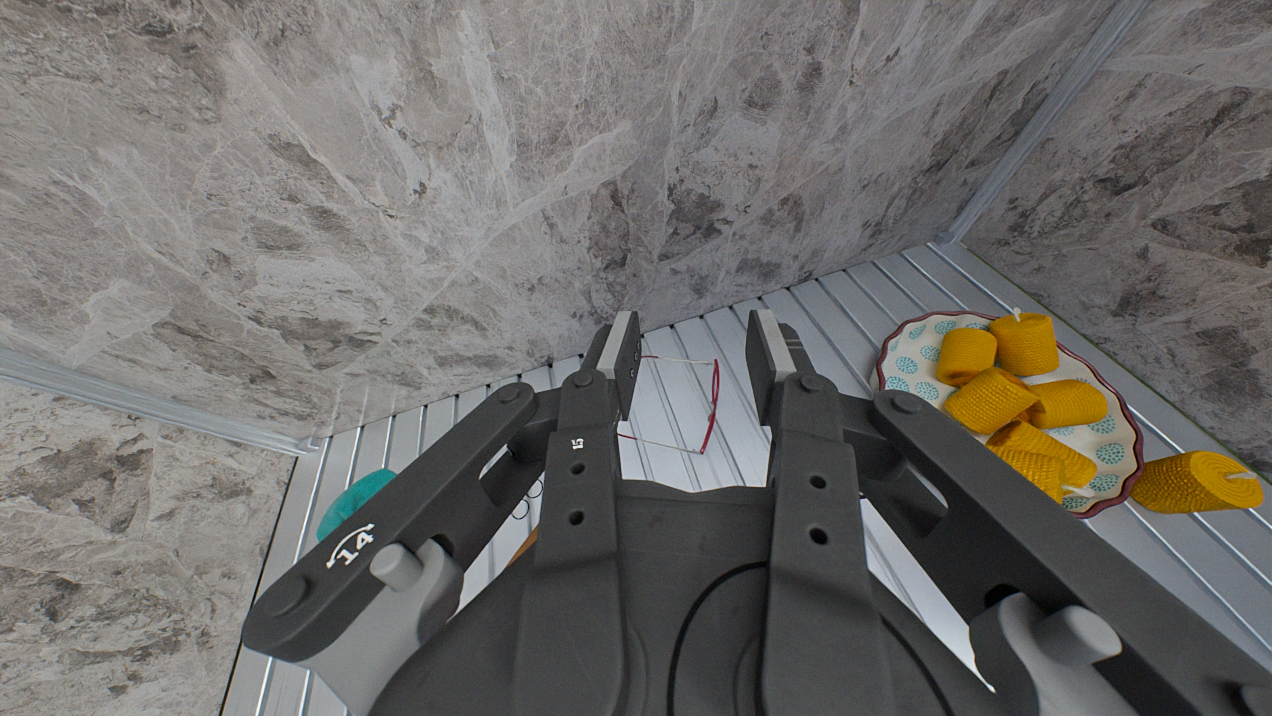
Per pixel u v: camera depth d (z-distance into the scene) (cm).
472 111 25.4
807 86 31.2
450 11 20.9
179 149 22.0
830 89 32.0
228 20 18.4
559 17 22.6
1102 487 33.2
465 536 7.0
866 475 7.8
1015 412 35.2
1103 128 37.6
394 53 21.6
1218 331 34.4
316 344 38.3
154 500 35.6
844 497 5.0
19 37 16.4
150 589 33.3
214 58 19.3
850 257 55.6
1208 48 29.5
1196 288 34.9
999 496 5.3
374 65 21.8
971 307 50.2
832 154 38.1
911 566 34.4
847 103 33.7
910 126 38.0
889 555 35.2
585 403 7.9
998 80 36.3
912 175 44.4
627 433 46.6
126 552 32.6
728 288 52.8
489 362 50.2
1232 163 30.4
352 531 5.7
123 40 17.7
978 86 36.2
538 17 22.3
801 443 5.9
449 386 52.0
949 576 6.0
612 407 9.0
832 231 49.0
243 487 44.0
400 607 5.3
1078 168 40.7
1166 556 31.9
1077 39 34.8
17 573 26.4
